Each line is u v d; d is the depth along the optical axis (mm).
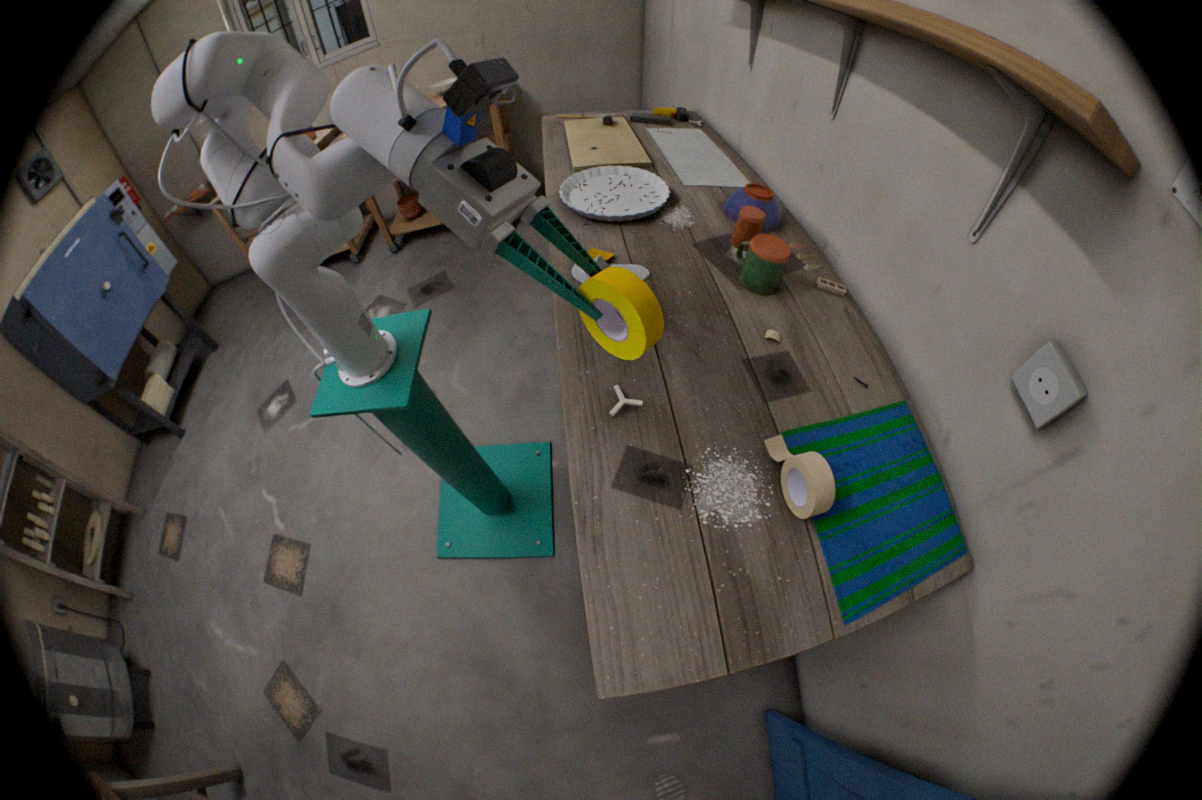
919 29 186
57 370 637
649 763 918
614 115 1226
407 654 1094
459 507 1367
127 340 1014
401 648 1104
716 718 989
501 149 266
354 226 417
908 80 357
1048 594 255
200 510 1307
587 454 537
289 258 357
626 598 440
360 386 579
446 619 1170
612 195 864
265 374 1743
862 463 516
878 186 538
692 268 730
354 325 507
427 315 659
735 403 574
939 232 431
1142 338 126
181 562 1148
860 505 482
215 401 1662
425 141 237
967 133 301
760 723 964
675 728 980
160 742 573
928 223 449
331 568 1235
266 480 1414
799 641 398
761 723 963
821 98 591
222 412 1618
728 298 687
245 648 1005
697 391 586
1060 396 244
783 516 484
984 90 233
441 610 1185
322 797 727
